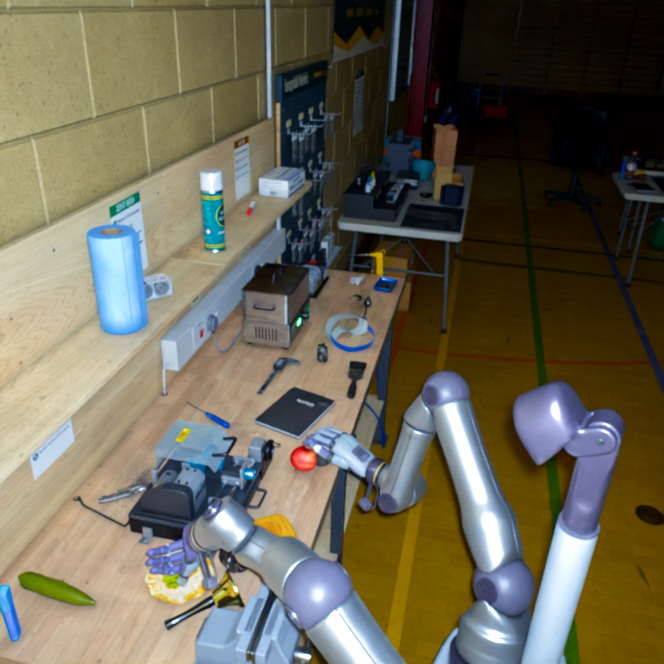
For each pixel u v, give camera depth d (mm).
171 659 1174
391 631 2228
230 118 2243
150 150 1732
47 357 1354
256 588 1321
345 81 3928
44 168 1320
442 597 2364
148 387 1859
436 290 4864
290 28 2755
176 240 1909
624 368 3917
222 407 1892
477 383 3700
